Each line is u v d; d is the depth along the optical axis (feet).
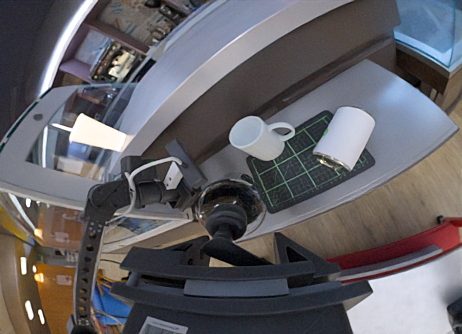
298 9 0.586
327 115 1.074
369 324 0.605
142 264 0.201
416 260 1.081
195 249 0.282
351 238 2.531
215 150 1.822
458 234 0.880
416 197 1.969
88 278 0.590
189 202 1.209
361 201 2.671
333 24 0.720
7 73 1.793
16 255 4.988
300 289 0.164
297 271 0.175
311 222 3.157
